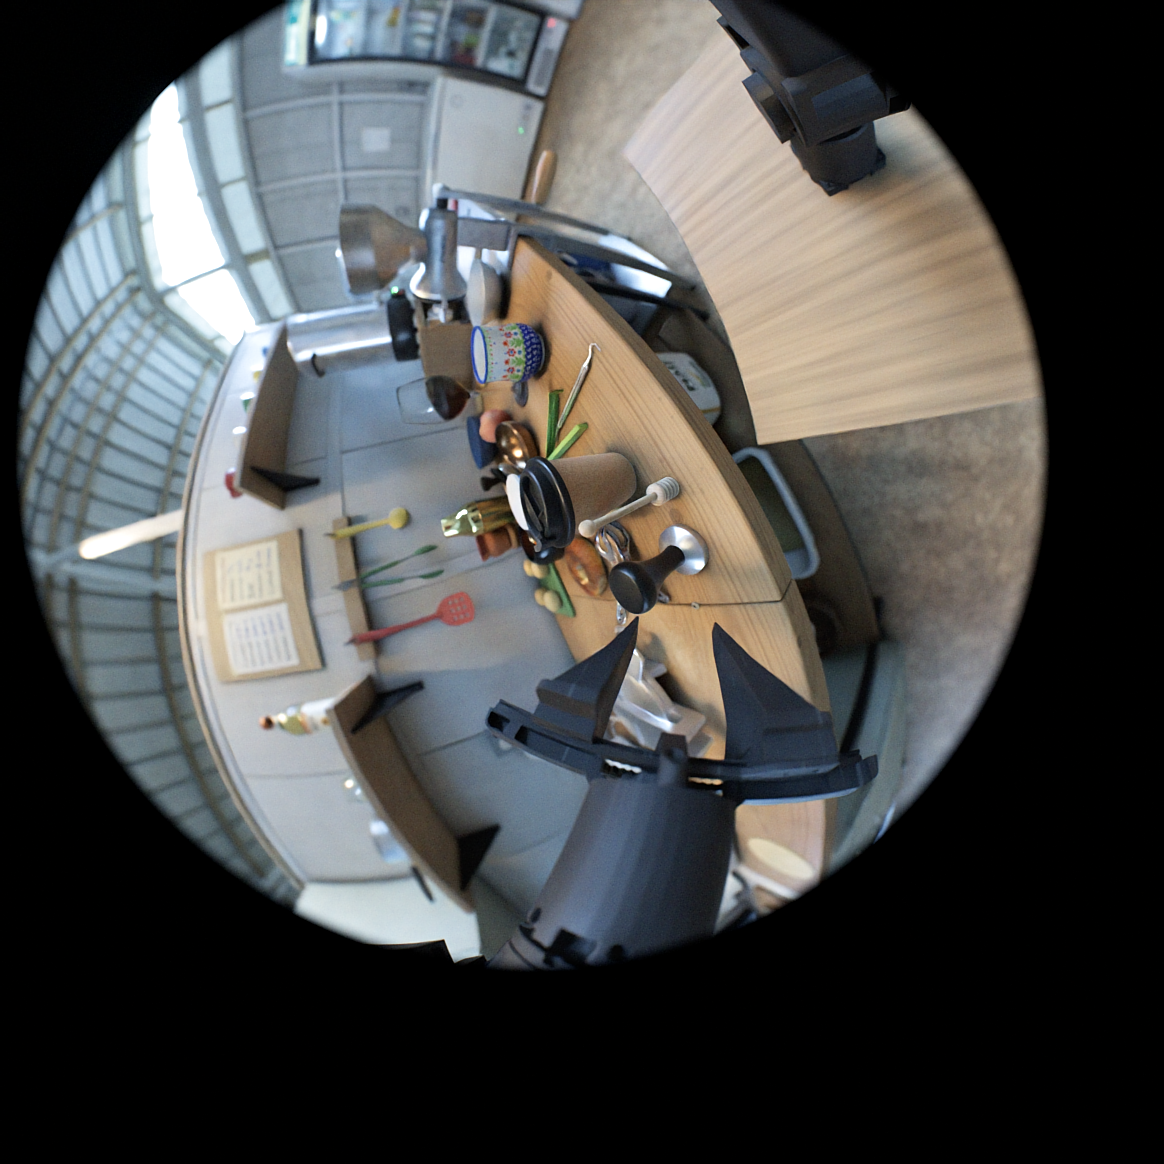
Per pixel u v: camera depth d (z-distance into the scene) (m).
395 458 0.725
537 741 0.072
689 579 0.197
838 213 0.056
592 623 0.409
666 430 0.195
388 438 0.751
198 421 1.395
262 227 1.025
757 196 0.098
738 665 0.070
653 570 0.164
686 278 0.716
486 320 0.426
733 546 0.153
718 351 0.620
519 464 0.523
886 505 0.325
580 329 0.261
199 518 0.406
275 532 0.501
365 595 0.515
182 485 1.110
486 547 0.531
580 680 0.081
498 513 0.515
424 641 0.507
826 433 0.119
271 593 0.418
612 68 0.410
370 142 0.956
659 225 0.763
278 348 0.593
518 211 0.685
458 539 0.664
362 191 1.300
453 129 0.877
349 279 0.250
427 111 0.841
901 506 0.281
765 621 0.127
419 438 0.783
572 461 0.223
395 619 0.513
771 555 0.134
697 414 0.187
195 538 0.376
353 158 1.010
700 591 0.186
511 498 0.370
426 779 0.311
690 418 0.180
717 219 0.136
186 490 0.404
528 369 0.337
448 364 0.714
